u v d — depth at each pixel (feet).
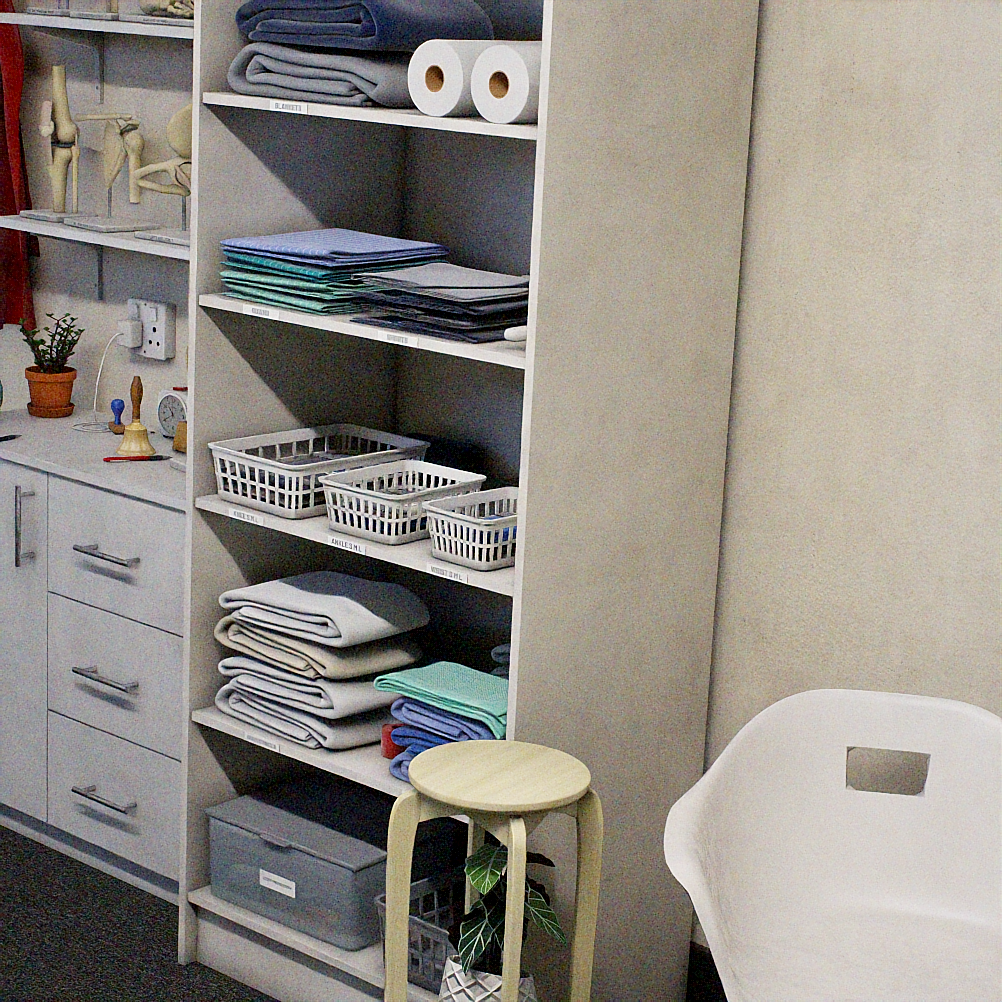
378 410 14.331
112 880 15.184
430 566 12.080
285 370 13.650
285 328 13.584
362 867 12.996
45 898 14.843
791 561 12.740
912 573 12.223
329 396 13.976
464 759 10.993
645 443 12.210
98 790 15.047
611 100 11.442
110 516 14.548
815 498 12.572
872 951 11.383
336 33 12.126
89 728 15.016
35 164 16.752
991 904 11.583
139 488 14.251
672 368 12.265
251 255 12.812
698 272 12.278
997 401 11.734
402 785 12.530
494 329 12.036
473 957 10.815
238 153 13.040
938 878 11.732
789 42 12.262
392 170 14.017
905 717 11.851
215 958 13.901
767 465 12.756
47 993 13.497
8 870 15.263
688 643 12.880
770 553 12.829
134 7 15.770
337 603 12.939
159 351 15.932
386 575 14.682
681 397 12.378
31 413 16.251
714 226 12.309
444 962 12.522
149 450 15.180
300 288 12.615
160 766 14.572
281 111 12.348
